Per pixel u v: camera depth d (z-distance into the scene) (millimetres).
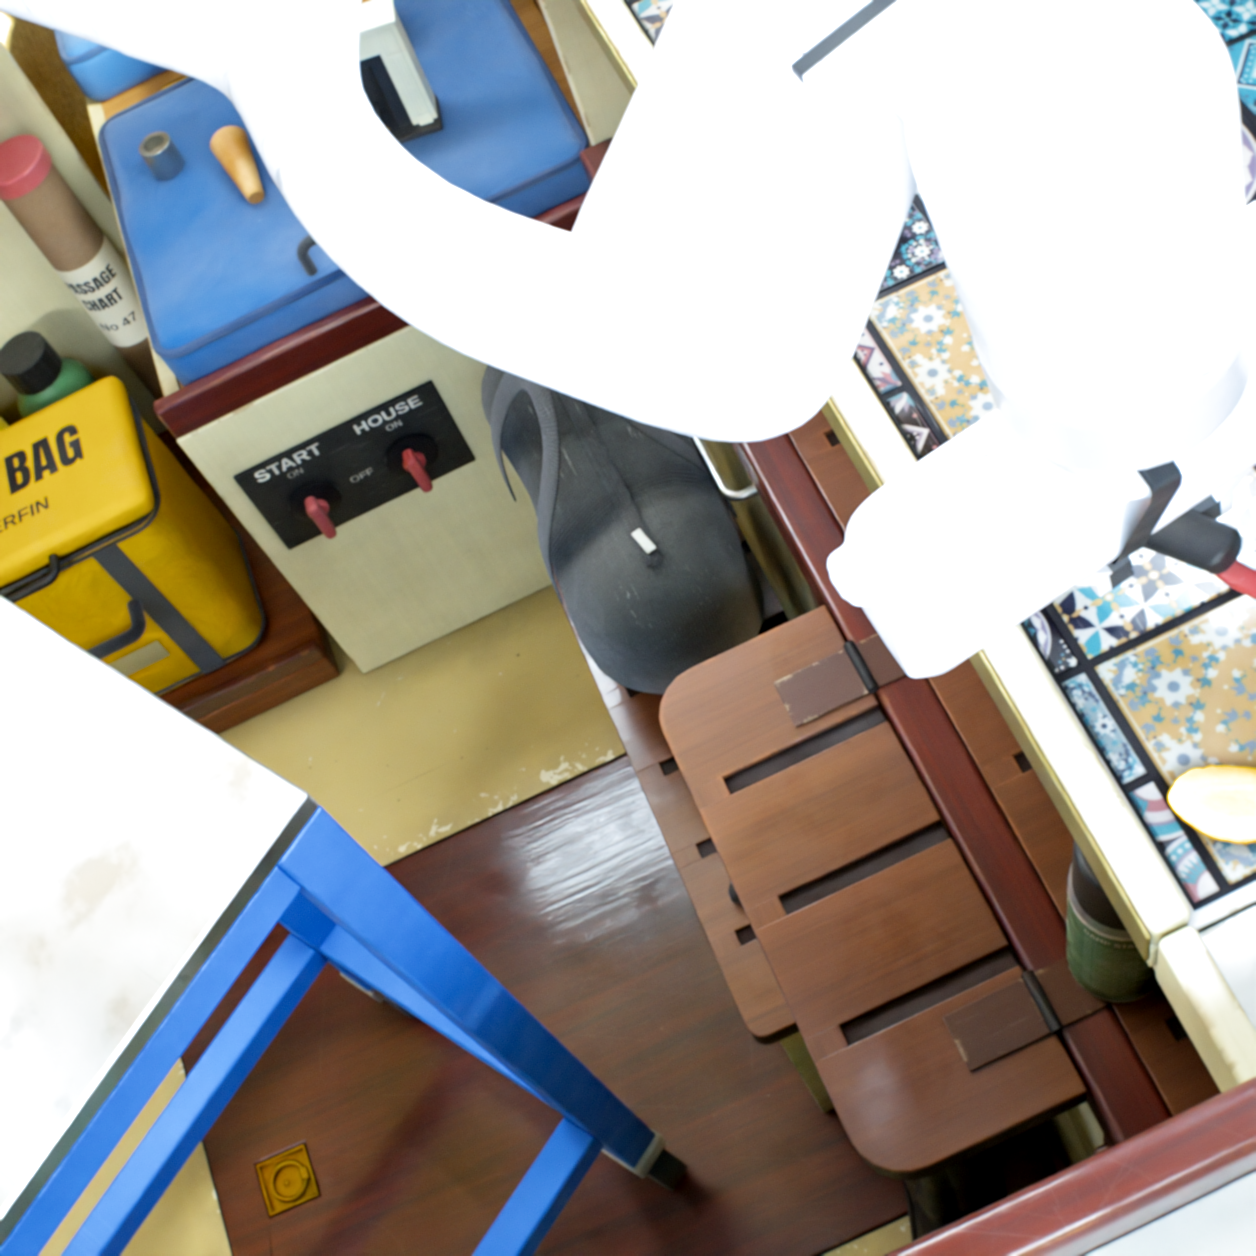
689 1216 1382
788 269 378
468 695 1686
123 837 766
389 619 1671
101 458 1527
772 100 382
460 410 1473
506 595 1711
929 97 370
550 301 380
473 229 375
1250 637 610
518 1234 1204
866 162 389
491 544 1637
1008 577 518
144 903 746
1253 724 593
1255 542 628
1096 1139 1037
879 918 898
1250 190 709
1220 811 570
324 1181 1473
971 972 875
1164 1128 470
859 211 389
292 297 1331
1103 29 358
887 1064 858
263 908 763
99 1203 1292
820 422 1067
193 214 1400
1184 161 348
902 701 957
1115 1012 844
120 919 744
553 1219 1226
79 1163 722
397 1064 1512
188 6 403
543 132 1345
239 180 1377
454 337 412
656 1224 1386
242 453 1415
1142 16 356
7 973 745
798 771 952
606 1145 1251
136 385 1847
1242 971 552
